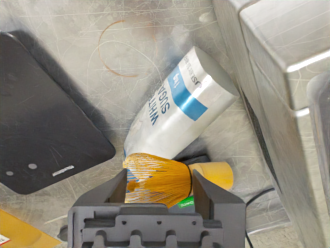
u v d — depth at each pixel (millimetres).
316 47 135
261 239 597
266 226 592
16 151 452
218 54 402
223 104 342
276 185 466
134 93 431
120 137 484
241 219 184
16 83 379
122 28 368
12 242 604
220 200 186
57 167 482
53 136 439
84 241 165
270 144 306
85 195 192
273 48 149
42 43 373
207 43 390
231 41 288
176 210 502
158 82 422
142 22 365
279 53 144
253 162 551
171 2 353
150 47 387
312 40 140
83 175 536
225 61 409
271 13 173
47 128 428
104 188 205
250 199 616
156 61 400
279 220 590
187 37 382
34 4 344
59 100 399
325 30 141
